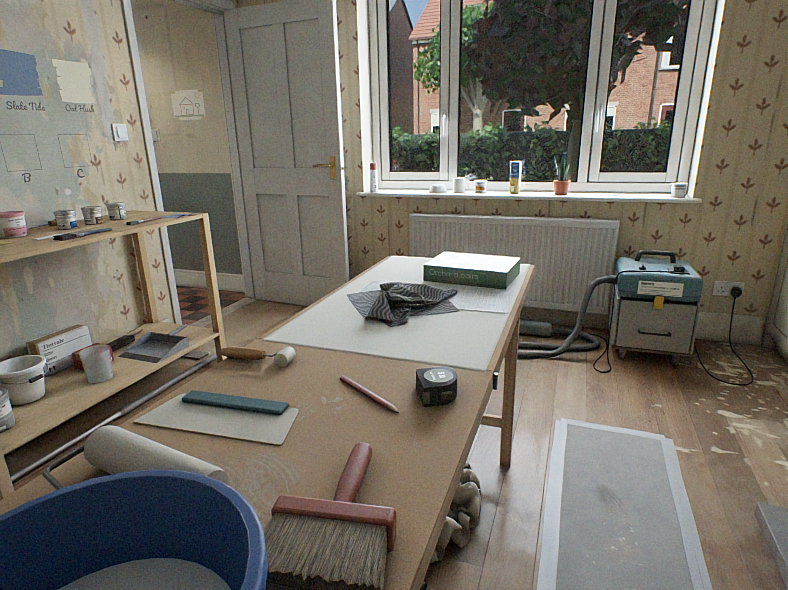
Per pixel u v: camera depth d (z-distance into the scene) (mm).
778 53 2453
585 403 2282
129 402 2384
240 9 3200
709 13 2642
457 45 3126
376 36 3284
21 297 2209
